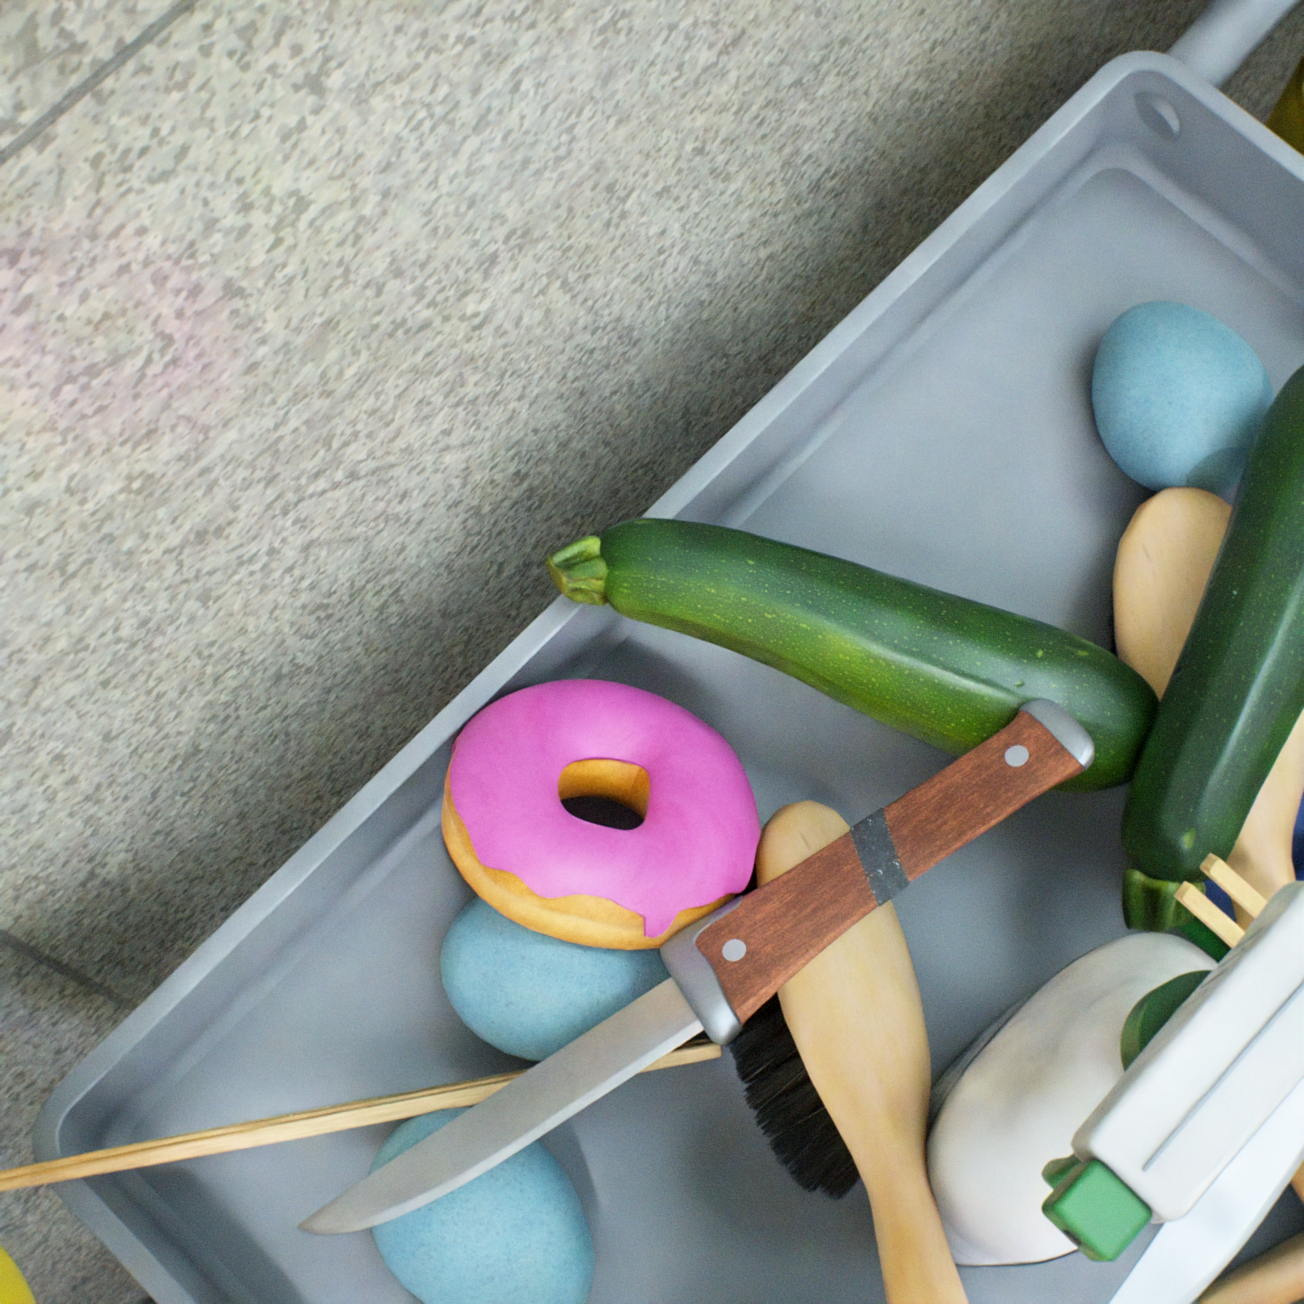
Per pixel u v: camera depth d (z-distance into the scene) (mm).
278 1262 647
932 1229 548
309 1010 671
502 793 604
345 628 699
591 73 539
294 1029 669
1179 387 676
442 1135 599
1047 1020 547
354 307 528
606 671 706
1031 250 755
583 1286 614
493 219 556
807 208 766
